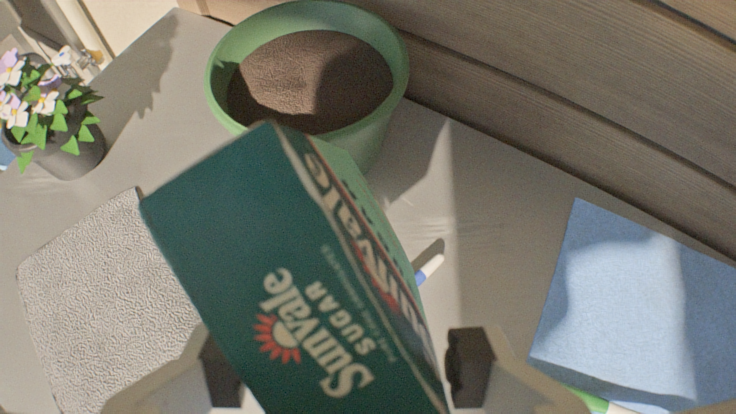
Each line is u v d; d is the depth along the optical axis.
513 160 0.403
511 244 0.362
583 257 0.352
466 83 0.399
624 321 0.325
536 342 0.318
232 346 0.092
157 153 0.405
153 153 0.405
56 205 0.375
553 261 0.354
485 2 0.316
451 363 0.115
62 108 0.320
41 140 0.311
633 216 0.375
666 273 0.344
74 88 0.344
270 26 0.361
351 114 0.327
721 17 0.220
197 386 0.097
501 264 0.353
